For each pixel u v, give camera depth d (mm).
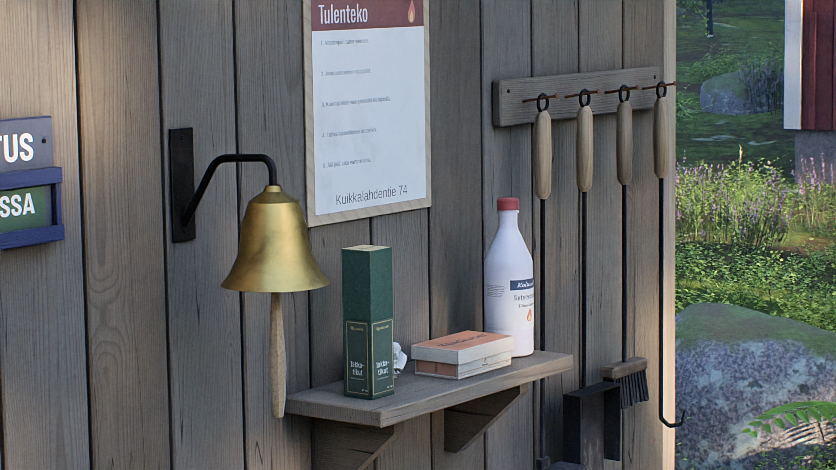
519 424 3116
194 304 2496
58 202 2269
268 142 2589
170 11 2426
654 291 3431
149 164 2415
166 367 2463
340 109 2697
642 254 3390
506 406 2879
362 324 2605
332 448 2691
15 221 2230
